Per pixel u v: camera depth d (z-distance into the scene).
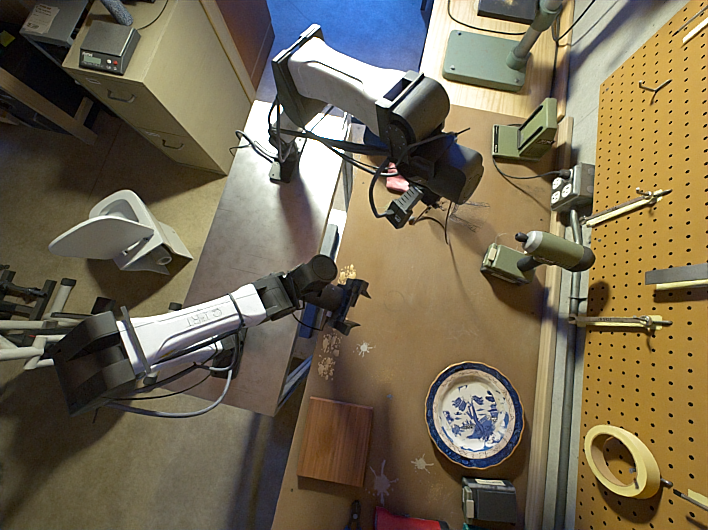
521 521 0.662
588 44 0.842
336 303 0.535
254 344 0.713
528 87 0.955
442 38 0.993
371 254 0.786
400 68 1.975
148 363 0.320
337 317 0.530
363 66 0.341
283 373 0.700
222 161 1.710
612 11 0.768
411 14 2.068
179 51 1.218
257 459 1.488
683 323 0.426
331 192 0.796
